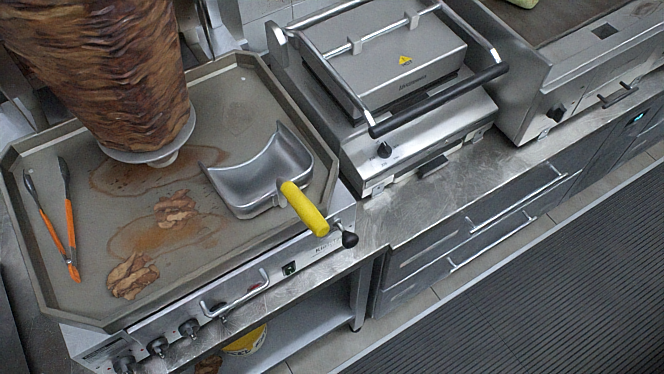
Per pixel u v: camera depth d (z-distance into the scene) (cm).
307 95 126.4
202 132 107.8
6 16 60.5
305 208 82.6
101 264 91.9
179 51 79.6
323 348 171.3
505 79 123.5
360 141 120.8
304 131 106.7
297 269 108.8
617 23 130.4
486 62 126.7
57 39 63.8
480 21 121.8
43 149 105.5
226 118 109.8
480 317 176.8
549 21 127.9
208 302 94.7
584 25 133.1
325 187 96.4
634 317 176.7
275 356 150.4
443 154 129.7
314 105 124.7
